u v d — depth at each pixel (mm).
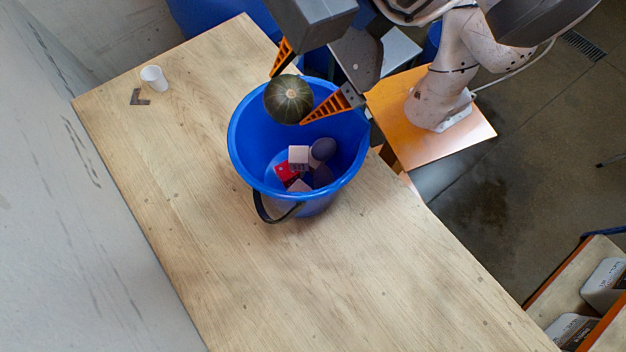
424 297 671
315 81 567
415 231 727
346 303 664
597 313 1395
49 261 391
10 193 407
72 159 642
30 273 351
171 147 805
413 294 673
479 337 642
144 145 806
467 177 1755
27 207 419
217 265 691
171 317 586
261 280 680
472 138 871
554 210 1685
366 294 672
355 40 298
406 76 954
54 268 390
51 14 1157
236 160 502
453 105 804
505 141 1849
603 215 1678
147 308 529
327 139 675
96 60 1398
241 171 492
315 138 755
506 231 1637
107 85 879
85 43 1313
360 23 266
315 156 694
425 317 656
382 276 687
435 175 1757
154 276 634
